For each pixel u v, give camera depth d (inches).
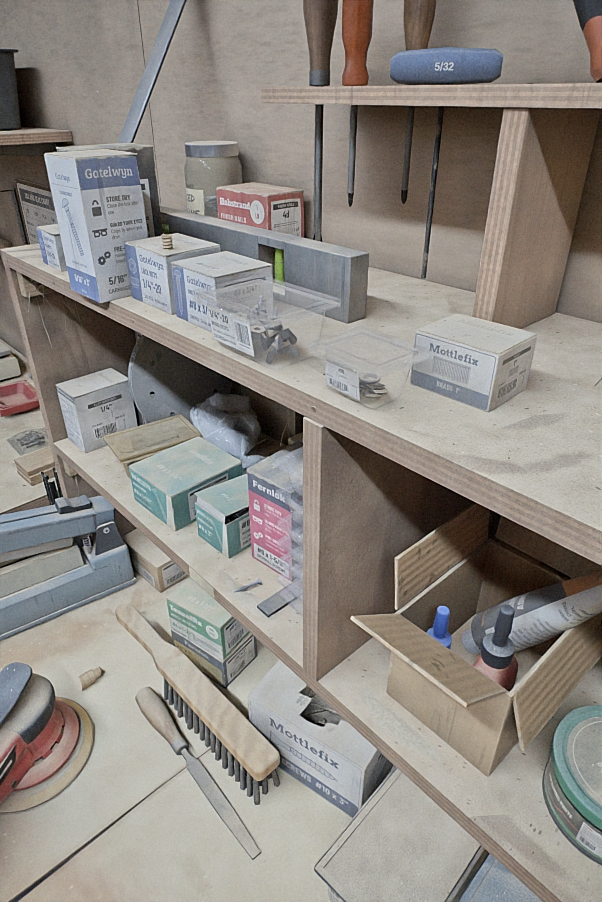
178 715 30.66
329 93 19.91
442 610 18.79
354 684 21.31
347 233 27.90
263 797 27.23
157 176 37.98
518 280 18.66
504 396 15.24
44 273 27.17
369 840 23.13
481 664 17.99
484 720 17.52
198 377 36.54
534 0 18.79
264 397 35.51
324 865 22.33
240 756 26.15
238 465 30.11
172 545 27.89
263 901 23.74
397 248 26.08
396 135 24.14
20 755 26.51
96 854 25.24
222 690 32.09
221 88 30.76
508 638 17.92
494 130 21.15
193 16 30.42
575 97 14.55
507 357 14.49
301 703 26.76
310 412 16.14
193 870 24.70
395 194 25.17
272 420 35.75
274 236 22.23
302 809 26.76
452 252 24.13
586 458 13.05
